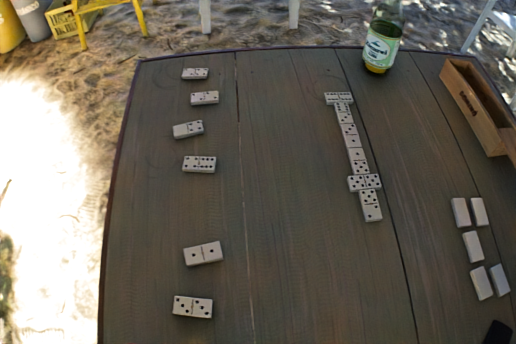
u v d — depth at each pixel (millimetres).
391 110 561
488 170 496
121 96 1640
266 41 1867
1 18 1765
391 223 448
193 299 386
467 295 386
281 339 369
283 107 561
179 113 555
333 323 379
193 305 382
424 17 2138
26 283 1103
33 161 1426
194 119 547
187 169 486
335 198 470
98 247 1207
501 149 493
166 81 600
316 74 607
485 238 430
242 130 534
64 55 1894
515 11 2501
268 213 458
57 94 1683
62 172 1386
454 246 426
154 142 523
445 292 391
